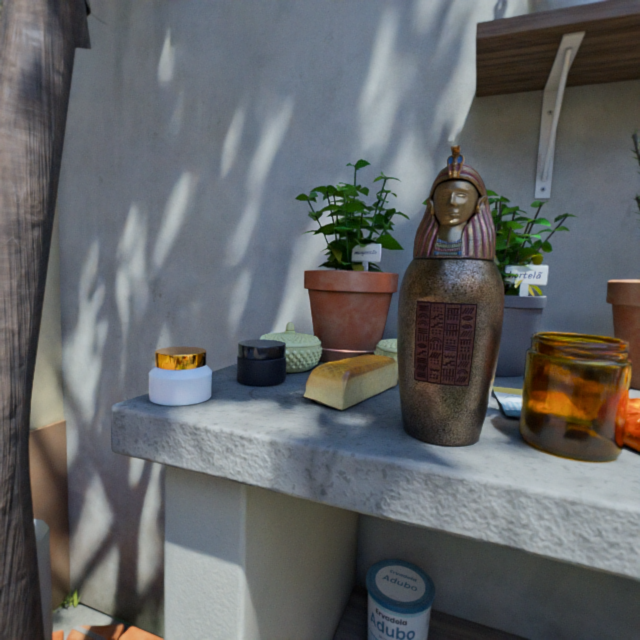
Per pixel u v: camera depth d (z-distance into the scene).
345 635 0.741
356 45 0.797
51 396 1.136
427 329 0.315
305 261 0.871
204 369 0.420
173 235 0.987
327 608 0.693
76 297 1.118
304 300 0.880
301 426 0.359
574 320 0.704
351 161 0.819
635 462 0.311
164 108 0.967
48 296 1.108
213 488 0.411
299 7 0.831
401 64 0.770
